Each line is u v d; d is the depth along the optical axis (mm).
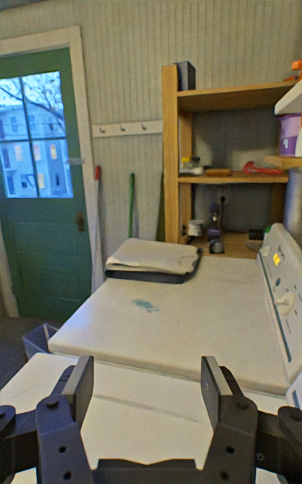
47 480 71
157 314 796
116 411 493
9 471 97
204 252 1336
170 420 473
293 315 613
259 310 795
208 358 146
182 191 1660
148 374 581
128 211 1849
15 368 1849
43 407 105
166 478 78
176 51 1487
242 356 621
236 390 125
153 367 623
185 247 1163
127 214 1857
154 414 485
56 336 715
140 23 1496
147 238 1868
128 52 1556
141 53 1539
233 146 1547
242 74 1432
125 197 1825
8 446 97
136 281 1007
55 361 628
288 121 752
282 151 804
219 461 76
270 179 1086
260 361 604
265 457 100
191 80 1146
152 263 986
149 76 1563
